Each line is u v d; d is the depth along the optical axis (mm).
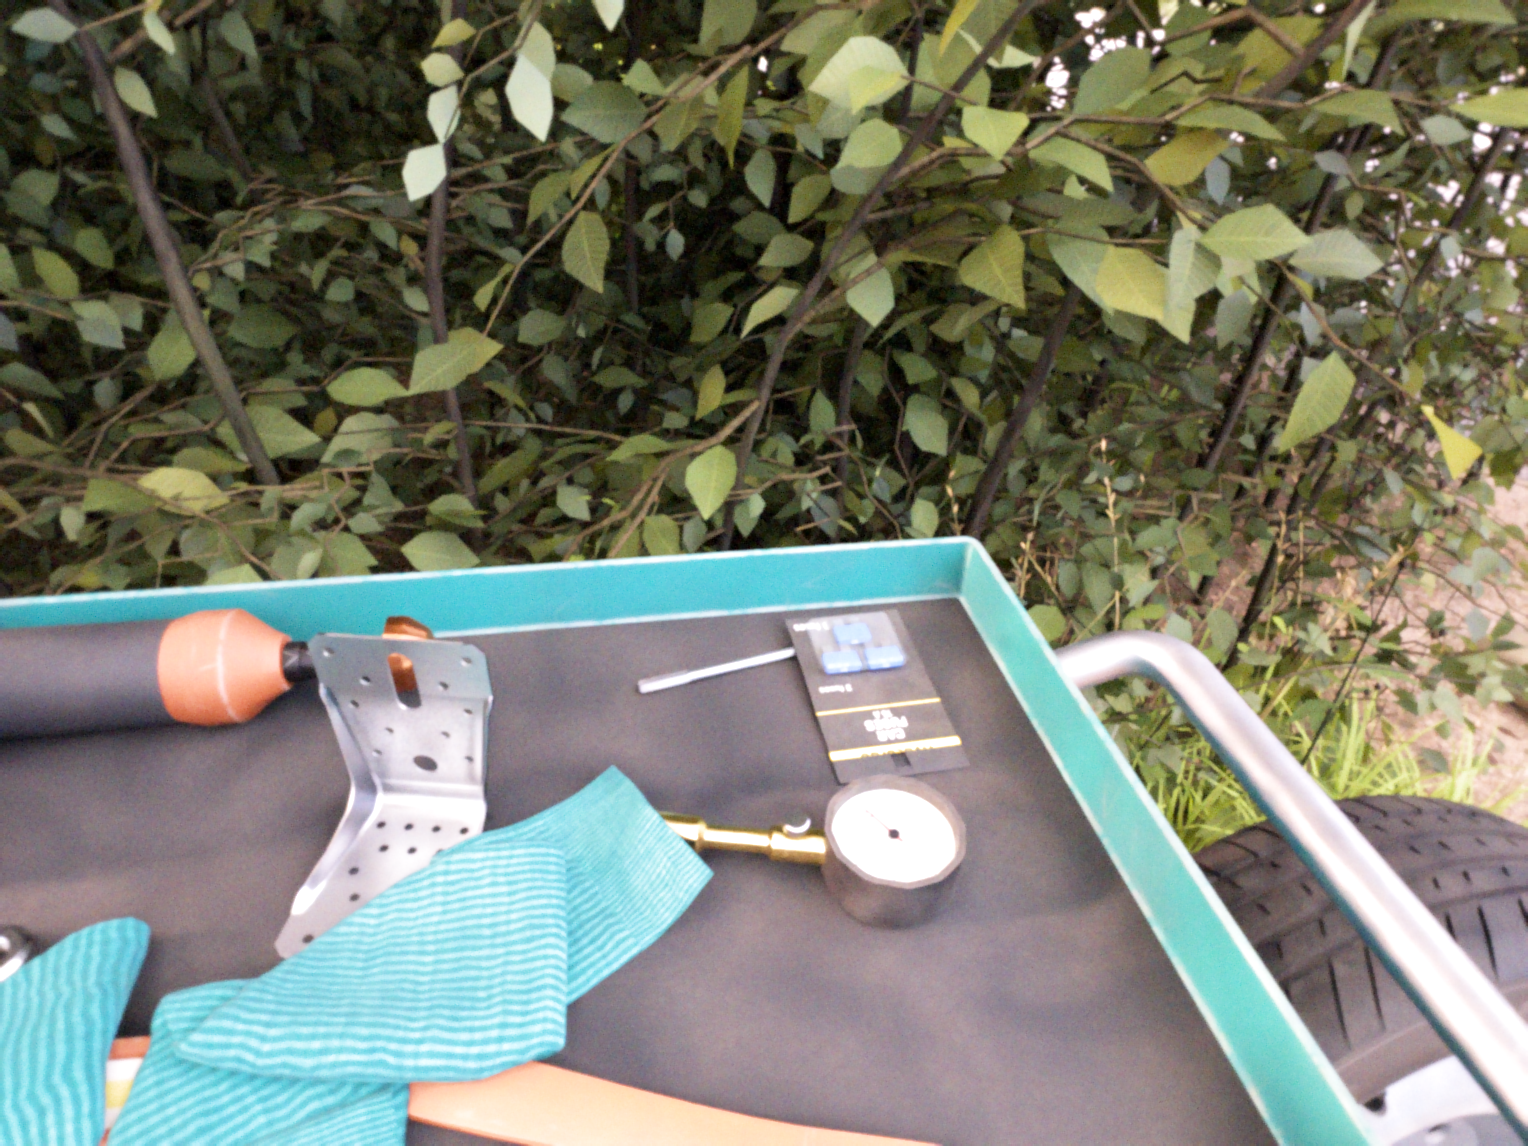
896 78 623
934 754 436
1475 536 1195
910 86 943
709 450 1022
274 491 933
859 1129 299
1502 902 672
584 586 496
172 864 371
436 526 1627
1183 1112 307
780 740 442
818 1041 322
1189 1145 299
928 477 1815
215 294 1092
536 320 1354
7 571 1466
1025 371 1807
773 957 348
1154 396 1787
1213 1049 325
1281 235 751
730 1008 331
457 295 1884
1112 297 786
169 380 1290
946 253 918
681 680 468
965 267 849
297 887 365
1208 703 448
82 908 353
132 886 362
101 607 452
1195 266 774
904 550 520
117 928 330
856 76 632
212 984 300
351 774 381
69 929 346
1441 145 1179
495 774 417
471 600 488
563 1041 305
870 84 632
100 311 957
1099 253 944
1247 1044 315
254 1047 278
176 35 985
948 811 374
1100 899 375
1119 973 348
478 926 333
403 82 1846
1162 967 351
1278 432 1510
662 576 501
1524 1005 637
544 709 453
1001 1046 323
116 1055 290
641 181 1356
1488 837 753
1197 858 792
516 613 498
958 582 541
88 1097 271
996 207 970
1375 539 1433
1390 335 1244
